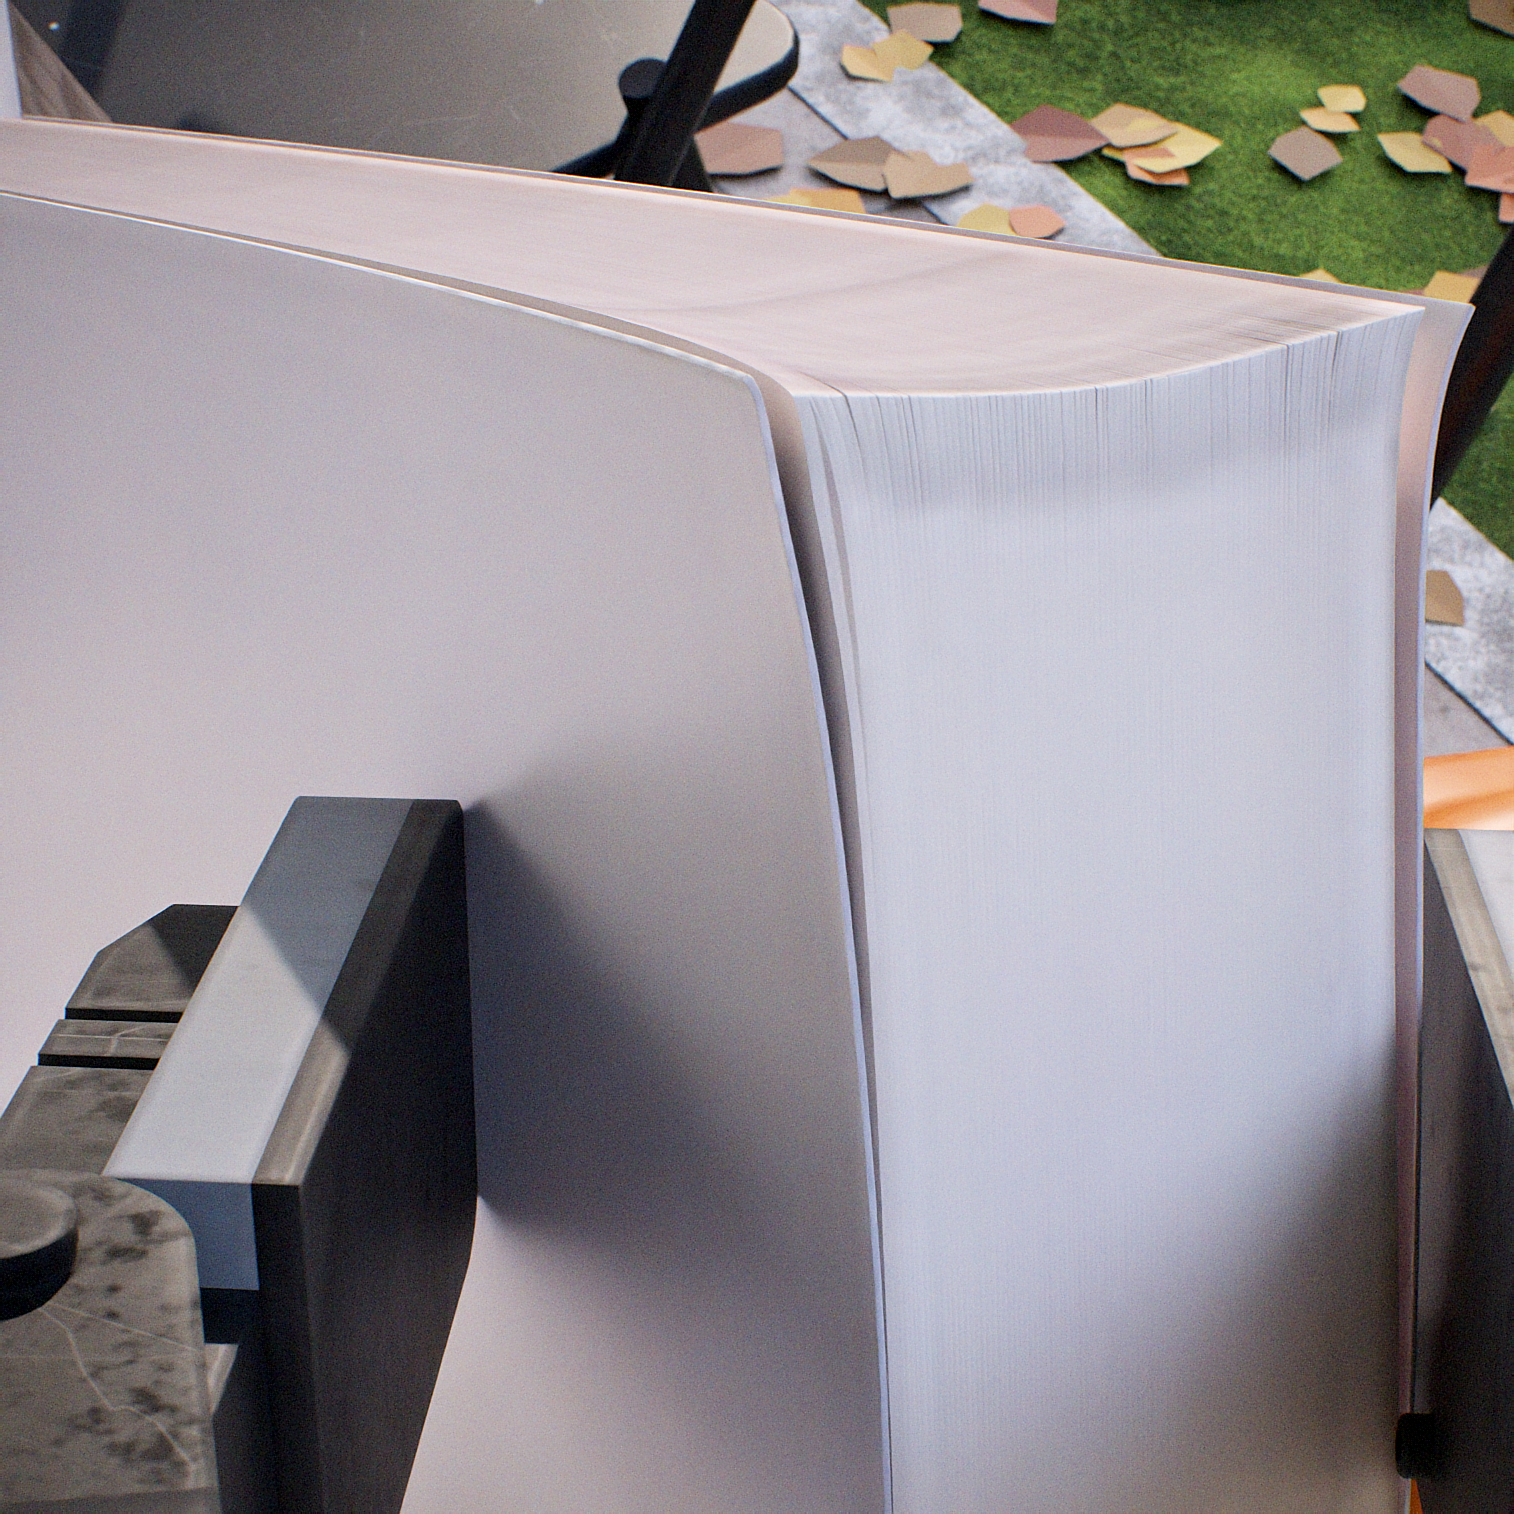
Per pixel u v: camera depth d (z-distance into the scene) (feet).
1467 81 6.885
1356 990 0.387
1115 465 0.349
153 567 0.555
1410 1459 0.399
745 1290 0.394
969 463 0.340
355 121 4.053
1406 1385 0.410
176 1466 0.279
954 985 0.357
